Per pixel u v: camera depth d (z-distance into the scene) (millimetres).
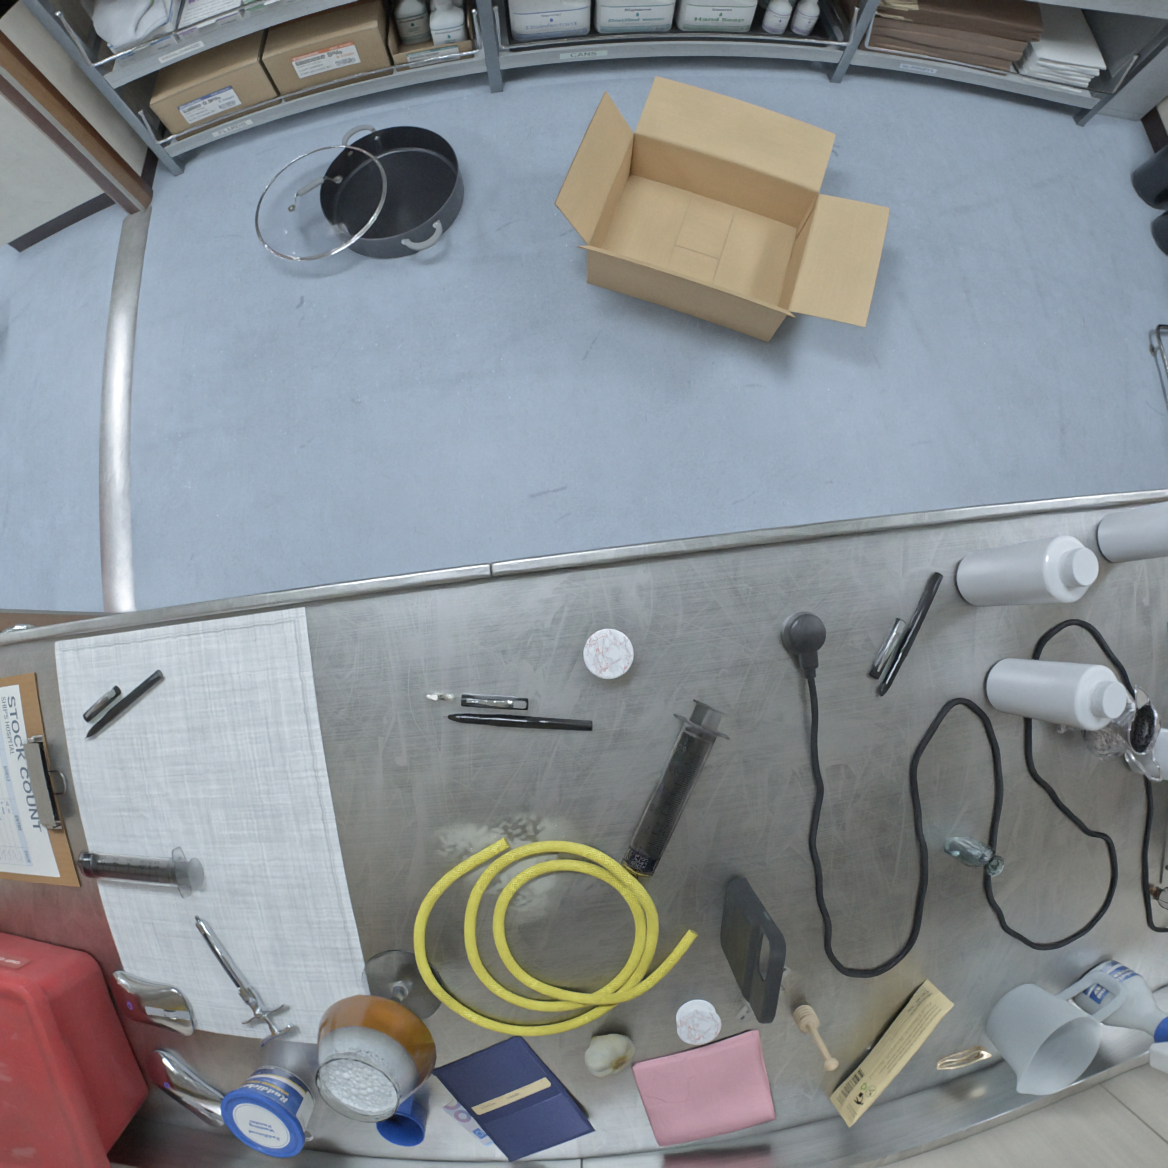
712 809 662
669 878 660
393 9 1412
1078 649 666
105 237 1623
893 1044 617
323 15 1300
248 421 1602
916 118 1631
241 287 1614
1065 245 1620
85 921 657
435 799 662
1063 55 1395
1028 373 1606
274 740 663
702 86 1632
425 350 1607
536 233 1616
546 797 663
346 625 668
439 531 1593
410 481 1597
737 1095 645
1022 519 671
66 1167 483
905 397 1603
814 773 657
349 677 666
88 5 1030
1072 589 509
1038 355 1608
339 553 1592
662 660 666
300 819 661
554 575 669
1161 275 1620
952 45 1416
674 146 1448
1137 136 1638
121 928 656
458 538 1593
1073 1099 551
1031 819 661
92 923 657
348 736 664
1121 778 661
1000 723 664
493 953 658
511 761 664
